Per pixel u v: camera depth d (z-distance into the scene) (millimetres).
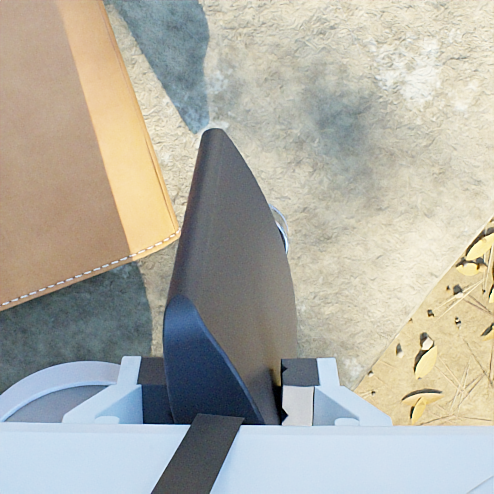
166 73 400
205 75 403
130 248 395
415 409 1280
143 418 272
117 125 384
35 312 417
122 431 231
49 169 381
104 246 393
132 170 390
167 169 411
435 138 427
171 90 402
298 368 276
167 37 396
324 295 437
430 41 415
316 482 215
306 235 428
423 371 1268
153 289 423
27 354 421
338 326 442
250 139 413
